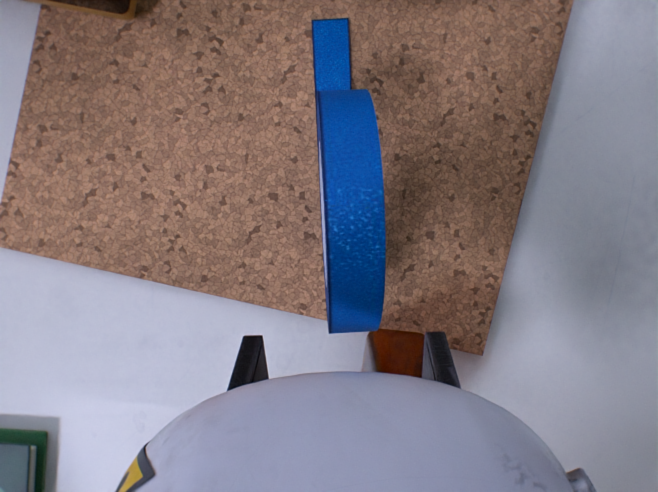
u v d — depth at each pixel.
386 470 0.055
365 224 0.142
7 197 0.227
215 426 0.066
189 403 0.242
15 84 0.228
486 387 0.250
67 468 0.241
